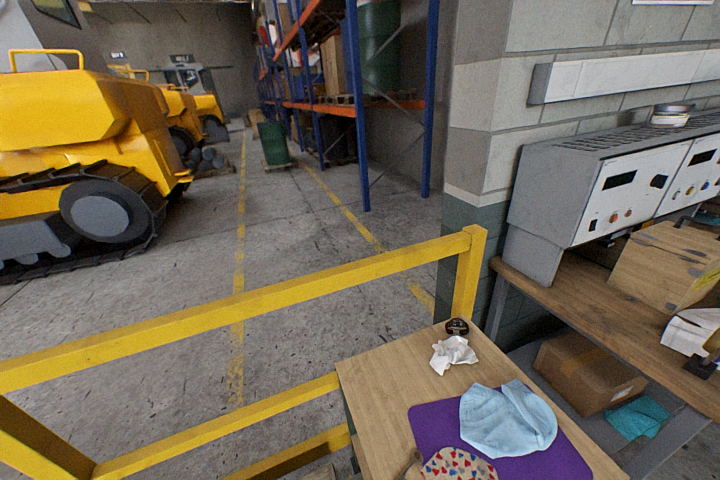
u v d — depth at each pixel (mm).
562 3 712
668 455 701
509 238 1016
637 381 1168
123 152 3228
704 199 1003
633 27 832
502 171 910
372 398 780
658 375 652
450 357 846
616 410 1203
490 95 784
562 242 818
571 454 627
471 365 845
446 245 874
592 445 641
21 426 653
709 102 1163
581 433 663
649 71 876
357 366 874
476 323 1305
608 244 1081
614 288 893
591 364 1209
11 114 2362
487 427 679
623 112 994
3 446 630
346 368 871
